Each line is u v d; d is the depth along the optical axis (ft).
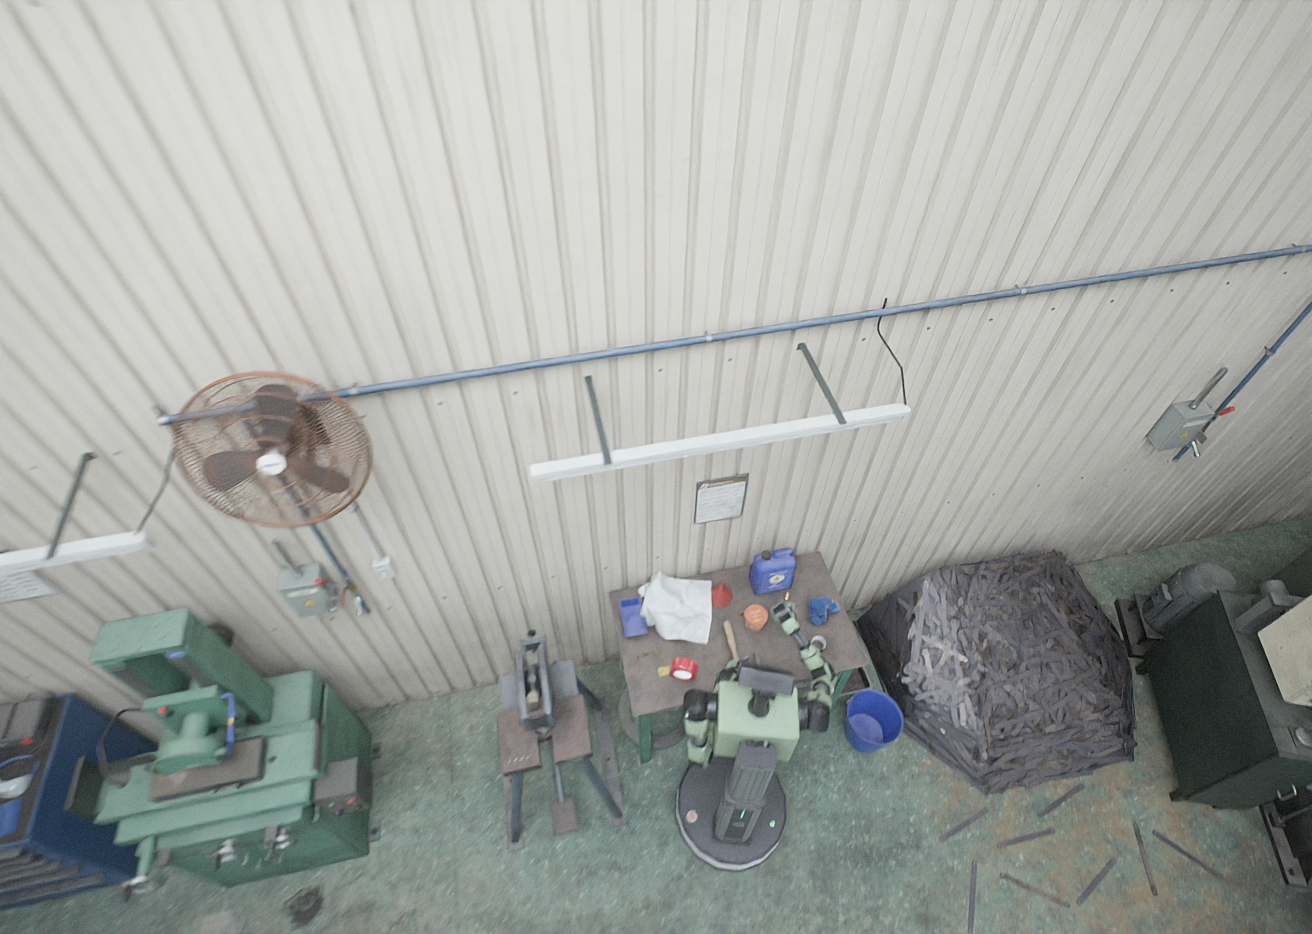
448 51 5.321
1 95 4.993
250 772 9.374
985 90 6.478
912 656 13.027
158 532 8.559
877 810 12.178
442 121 5.746
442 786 12.465
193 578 9.349
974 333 9.030
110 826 10.955
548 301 7.224
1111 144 7.222
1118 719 12.577
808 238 7.375
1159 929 11.080
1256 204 8.295
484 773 12.597
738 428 9.385
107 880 11.121
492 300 7.067
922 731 12.793
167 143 5.445
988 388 9.875
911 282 8.066
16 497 7.682
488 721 13.173
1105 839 11.876
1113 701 12.655
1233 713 10.985
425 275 6.700
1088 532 14.125
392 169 5.891
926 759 12.700
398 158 5.894
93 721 10.970
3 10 4.601
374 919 11.228
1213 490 13.874
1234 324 10.023
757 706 8.498
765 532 11.512
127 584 9.158
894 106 6.404
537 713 9.483
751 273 7.485
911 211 7.319
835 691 11.901
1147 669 13.241
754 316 7.951
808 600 11.628
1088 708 12.594
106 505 8.118
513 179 6.175
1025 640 12.899
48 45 4.787
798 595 11.687
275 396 6.446
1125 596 14.709
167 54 4.966
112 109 5.146
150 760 9.610
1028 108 6.710
